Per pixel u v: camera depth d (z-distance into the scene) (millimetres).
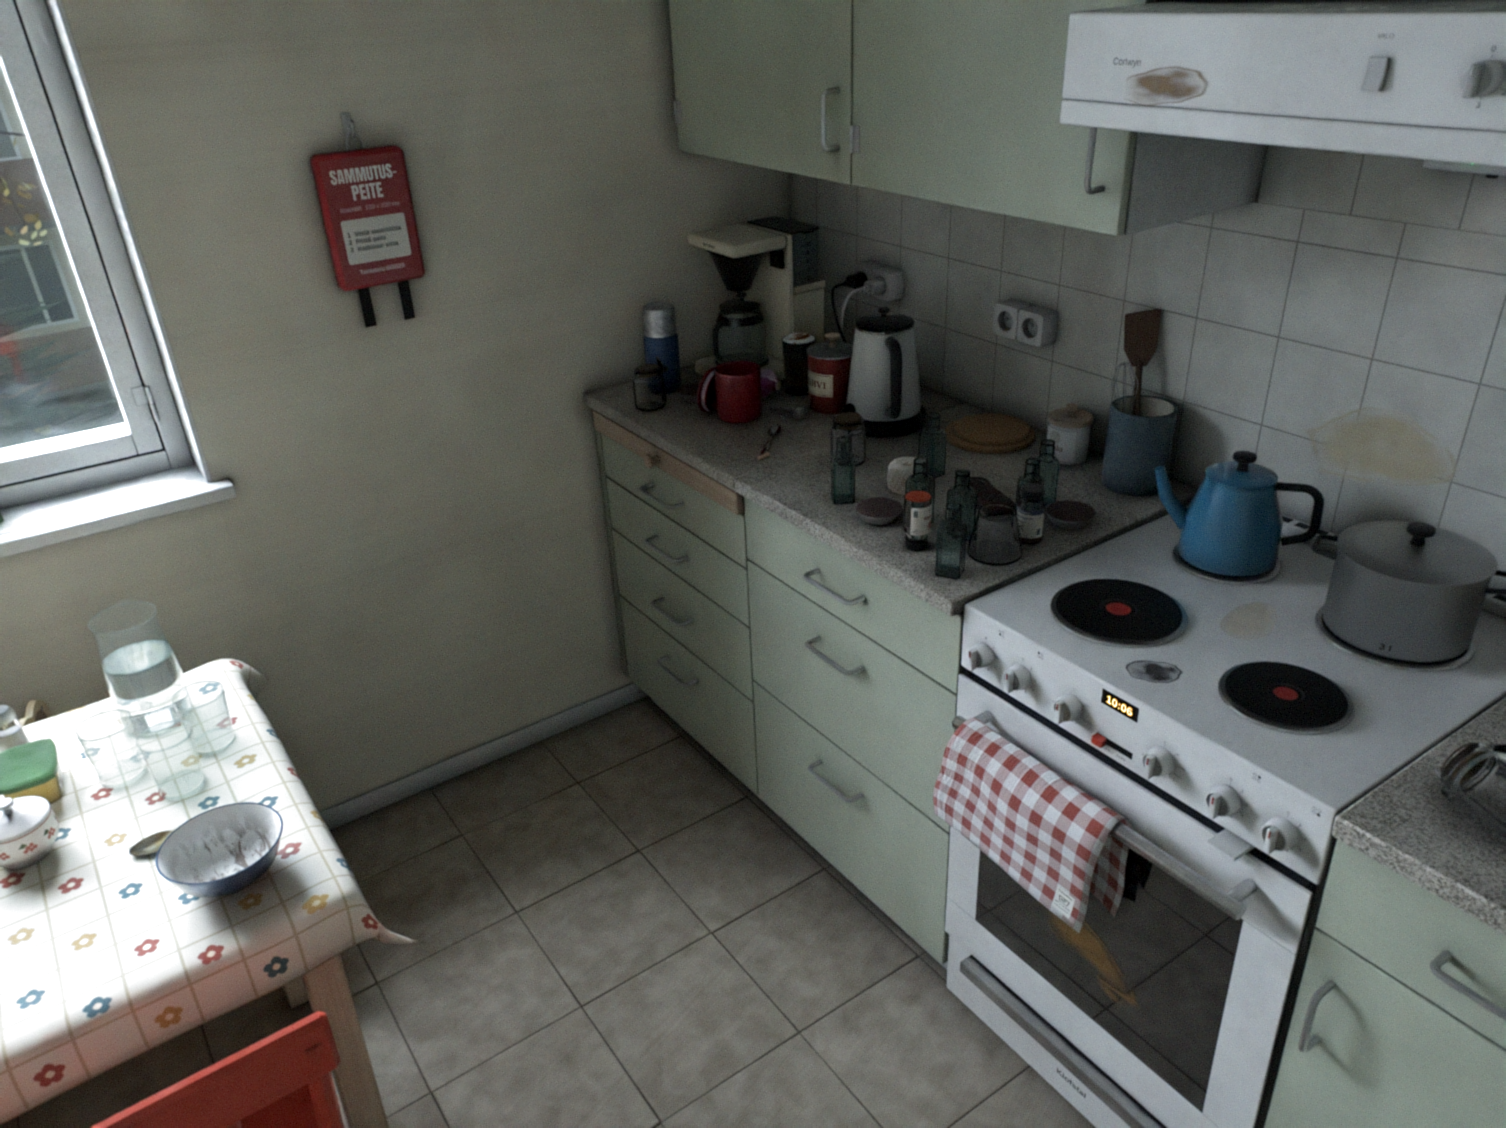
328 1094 1169
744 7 2157
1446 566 1491
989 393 2384
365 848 2601
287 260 2147
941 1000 2163
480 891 2464
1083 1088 1865
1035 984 1868
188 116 1973
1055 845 1580
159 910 1442
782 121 2166
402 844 2607
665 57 2432
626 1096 2011
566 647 2868
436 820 2674
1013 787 1618
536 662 2831
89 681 2229
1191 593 1725
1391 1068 1347
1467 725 1408
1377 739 1403
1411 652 1522
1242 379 1888
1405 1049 1322
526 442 2582
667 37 2419
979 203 1815
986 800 1672
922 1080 2015
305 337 2217
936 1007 2149
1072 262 2102
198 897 1458
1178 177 1646
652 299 2634
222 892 1419
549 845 2580
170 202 2004
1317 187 1694
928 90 1833
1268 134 1242
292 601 2403
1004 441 2207
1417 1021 1297
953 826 1774
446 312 2361
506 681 2799
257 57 1999
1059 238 2111
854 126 2002
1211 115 1289
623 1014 2164
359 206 2148
